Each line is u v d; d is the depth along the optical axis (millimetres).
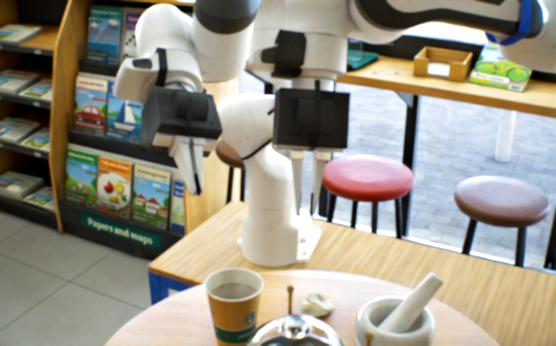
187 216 3052
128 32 3281
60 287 3078
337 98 887
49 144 3508
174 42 1017
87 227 3422
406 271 1553
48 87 3504
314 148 890
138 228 3243
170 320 1103
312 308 1110
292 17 887
